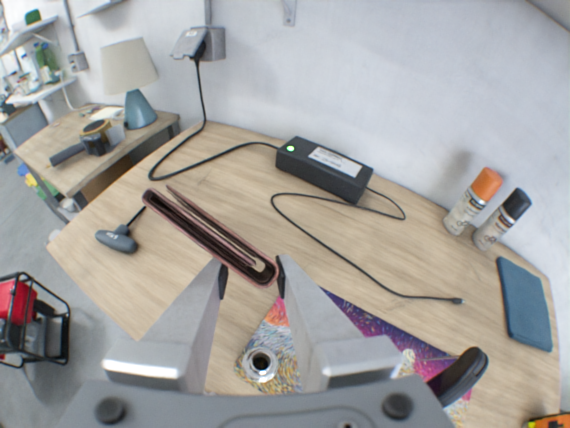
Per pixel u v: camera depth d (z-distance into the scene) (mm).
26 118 1101
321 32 332
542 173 248
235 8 351
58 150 580
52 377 908
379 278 346
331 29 318
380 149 463
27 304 782
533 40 115
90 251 360
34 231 1501
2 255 1343
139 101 568
